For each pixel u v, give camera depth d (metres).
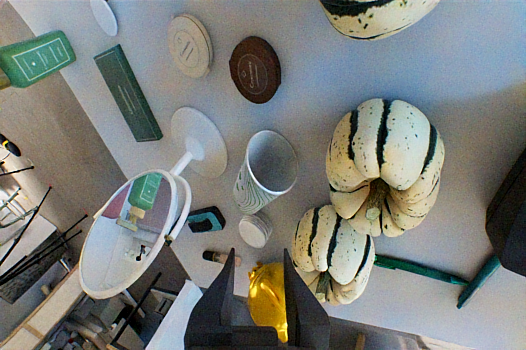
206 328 0.184
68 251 5.004
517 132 0.280
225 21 0.369
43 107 2.562
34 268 4.347
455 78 0.280
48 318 3.952
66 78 0.623
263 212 0.533
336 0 0.190
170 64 0.454
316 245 0.381
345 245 0.375
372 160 0.263
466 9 0.251
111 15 0.446
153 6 0.411
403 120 0.269
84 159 2.705
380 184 0.292
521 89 0.263
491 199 0.323
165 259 3.005
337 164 0.286
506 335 0.412
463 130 0.301
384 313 0.515
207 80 0.434
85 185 3.029
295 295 0.210
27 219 4.960
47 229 4.448
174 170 0.466
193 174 0.579
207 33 0.388
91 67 0.558
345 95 0.343
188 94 0.469
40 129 2.848
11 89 2.665
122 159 0.687
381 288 0.485
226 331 0.183
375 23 0.197
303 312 0.196
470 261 0.377
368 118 0.280
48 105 2.495
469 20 0.254
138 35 0.454
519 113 0.272
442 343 1.649
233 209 0.575
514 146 0.287
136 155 0.646
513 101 0.269
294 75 0.361
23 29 2.053
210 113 0.467
